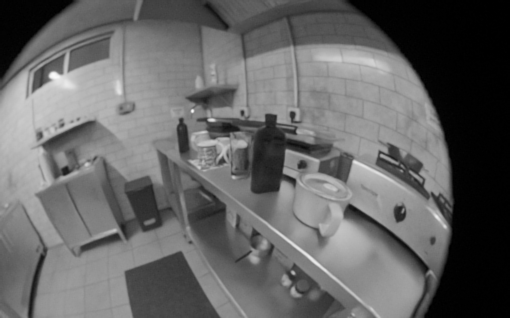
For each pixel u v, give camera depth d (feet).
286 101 2.445
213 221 4.492
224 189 1.423
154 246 4.635
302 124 2.372
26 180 2.564
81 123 2.855
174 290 3.295
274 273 2.824
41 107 1.951
